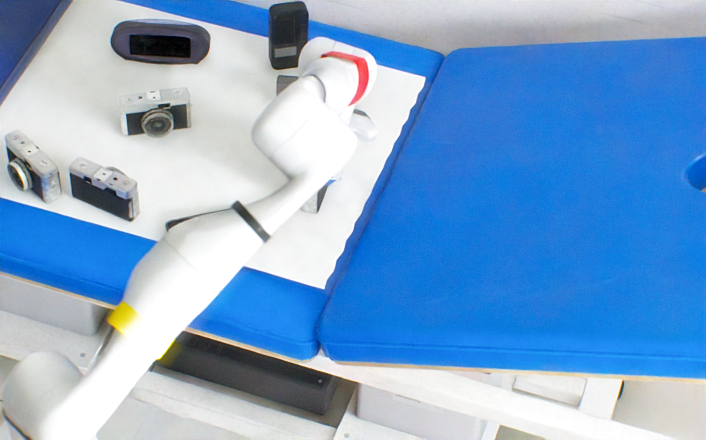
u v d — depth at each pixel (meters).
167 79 2.546
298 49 2.548
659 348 1.954
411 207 2.312
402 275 2.198
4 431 2.118
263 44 2.616
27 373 1.774
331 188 2.380
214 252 1.763
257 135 1.780
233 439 2.120
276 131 1.766
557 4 2.601
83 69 2.557
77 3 2.678
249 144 2.441
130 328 1.754
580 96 2.396
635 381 2.970
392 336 2.117
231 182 2.382
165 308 1.761
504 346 2.046
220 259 1.768
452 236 2.233
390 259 2.233
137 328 1.755
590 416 2.182
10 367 2.948
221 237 1.766
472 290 2.131
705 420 2.910
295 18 2.501
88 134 2.447
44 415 1.745
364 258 2.253
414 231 2.266
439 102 2.498
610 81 2.403
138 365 1.776
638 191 2.186
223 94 2.524
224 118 2.483
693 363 1.945
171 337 1.787
